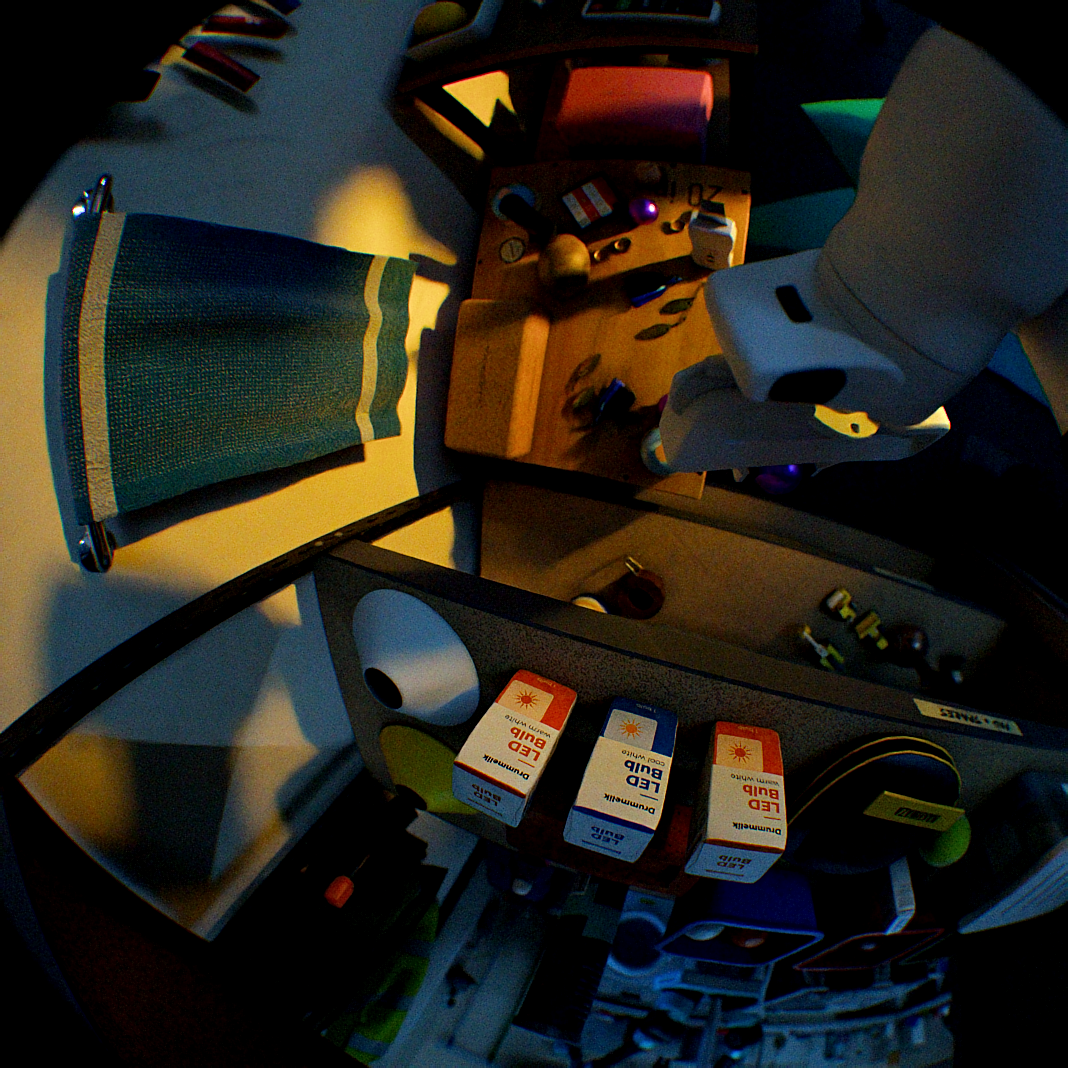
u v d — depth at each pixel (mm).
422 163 344
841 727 281
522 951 1962
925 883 326
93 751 163
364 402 389
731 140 287
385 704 382
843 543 928
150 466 178
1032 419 635
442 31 125
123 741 202
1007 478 618
